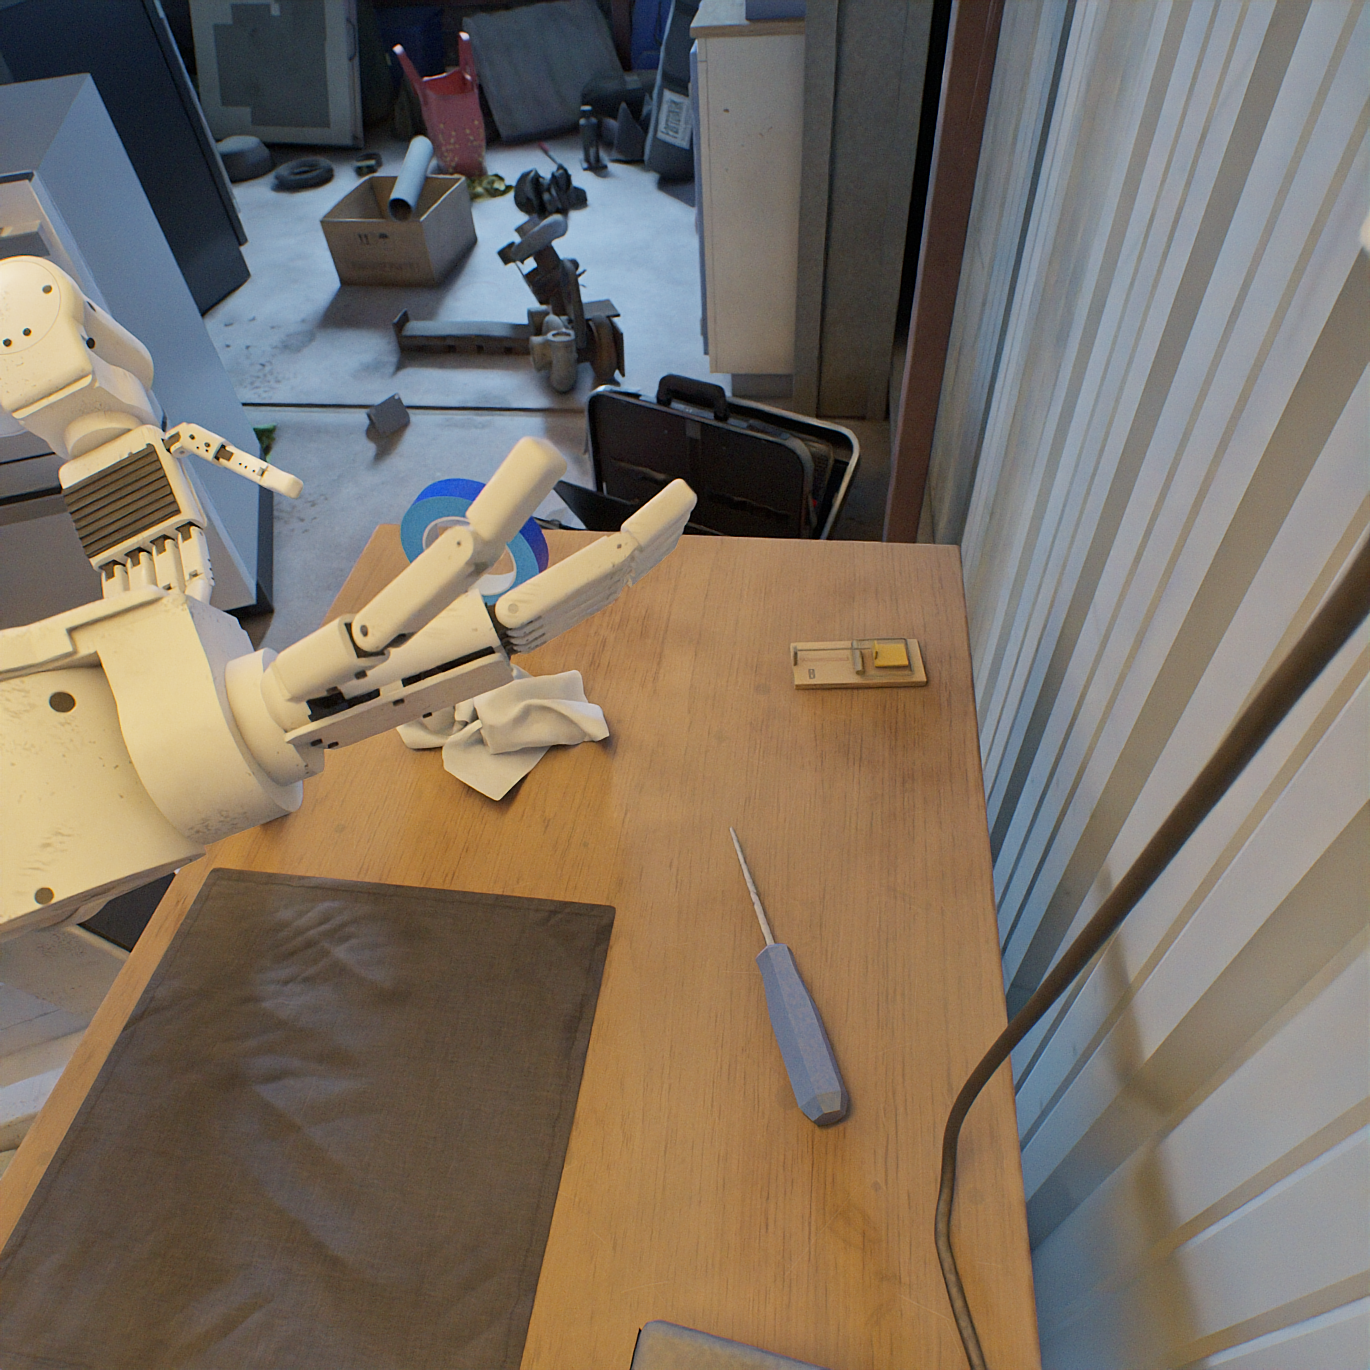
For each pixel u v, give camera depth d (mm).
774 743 672
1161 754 559
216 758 317
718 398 1585
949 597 764
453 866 618
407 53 4250
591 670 734
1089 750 704
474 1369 430
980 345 1329
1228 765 206
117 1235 478
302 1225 475
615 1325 439
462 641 324
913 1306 436
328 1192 485
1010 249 1153
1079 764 724
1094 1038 649
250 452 2099
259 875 622
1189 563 536
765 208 2048
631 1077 516
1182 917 517
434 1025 543
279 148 4062
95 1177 498
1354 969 354
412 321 2709
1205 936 484
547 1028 538
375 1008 553
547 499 2157
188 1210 484
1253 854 439
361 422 2445
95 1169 500
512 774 658
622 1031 534
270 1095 521
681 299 2815
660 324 2713
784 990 519
